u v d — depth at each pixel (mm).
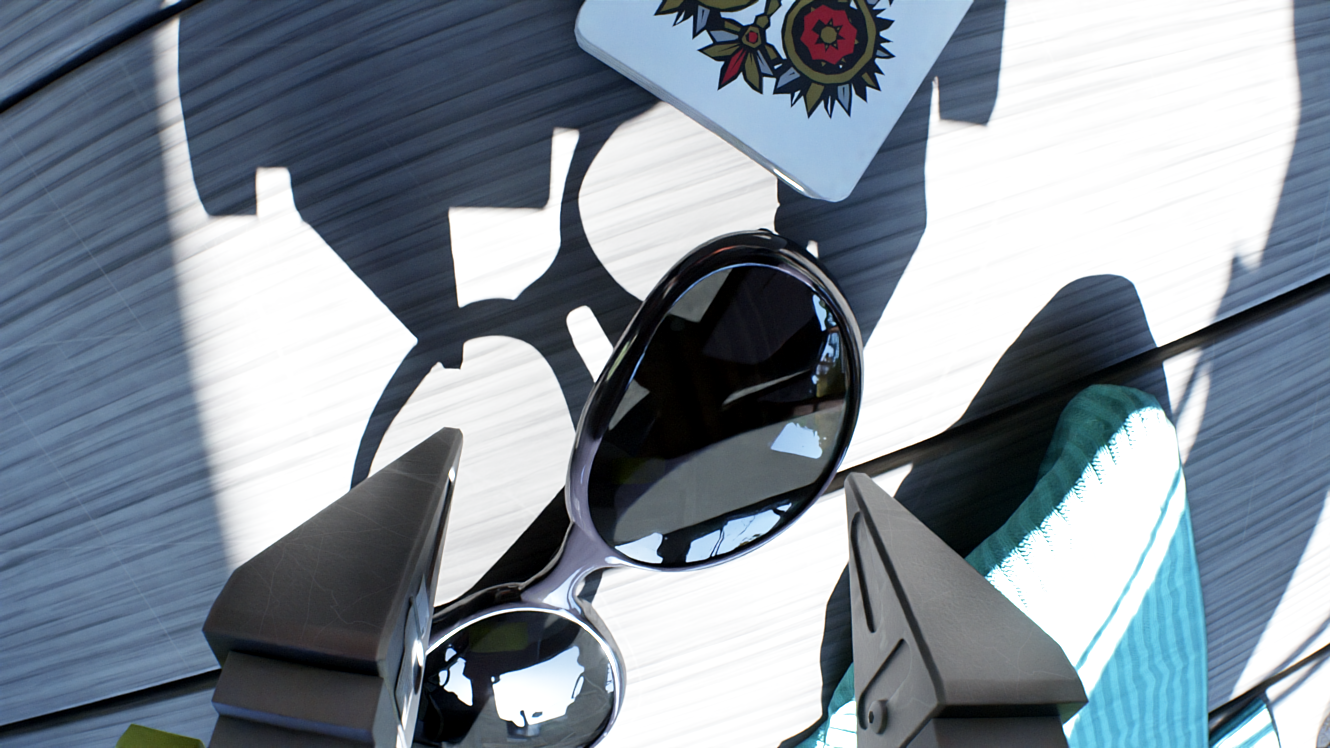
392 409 157
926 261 159
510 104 141
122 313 145
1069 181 156
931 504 177
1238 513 190
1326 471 190
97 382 148
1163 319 169
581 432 133
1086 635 186
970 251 159
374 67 137
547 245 150
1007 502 179
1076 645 187
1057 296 164
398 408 157
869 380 165
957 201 155
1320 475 190
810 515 174
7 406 147
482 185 146
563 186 147
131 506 158
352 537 116
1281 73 152
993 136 152
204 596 166
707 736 191
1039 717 106
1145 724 206
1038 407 173
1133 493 165
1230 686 213
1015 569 159
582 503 135
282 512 162
